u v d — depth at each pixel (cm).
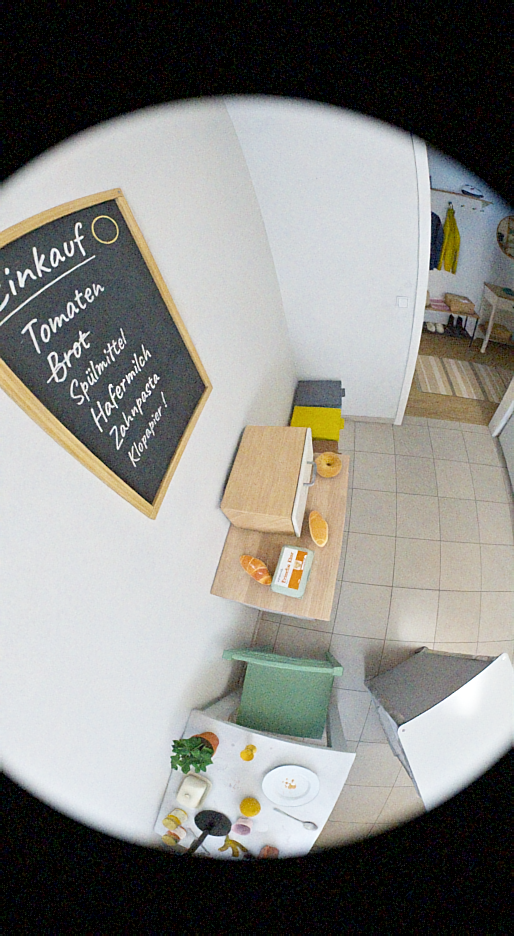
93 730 33.8
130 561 49.1
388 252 94.0
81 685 34.1
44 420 28.5
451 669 63.1
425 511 156.8
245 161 68.6
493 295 158.4
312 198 81.4
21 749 17.7
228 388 84.6
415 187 56.9
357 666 121.6
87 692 35.0
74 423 34.1
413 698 60.5
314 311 141.4
